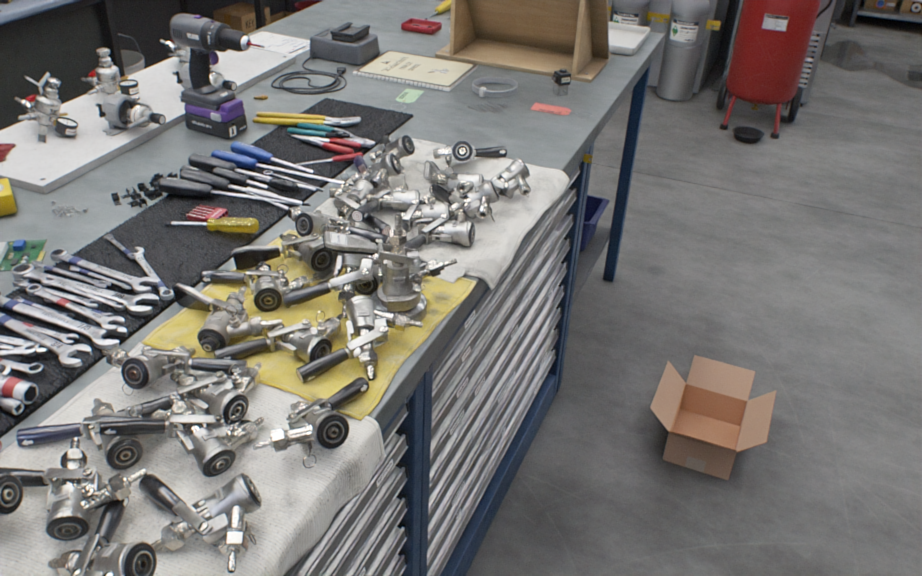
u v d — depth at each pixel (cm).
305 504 99.1
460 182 159.2
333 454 106.3
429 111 206.9
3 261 142.4
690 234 349.4
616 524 217.6
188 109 189.4
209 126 188.5
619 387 264.3
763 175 400.7
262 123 194.2
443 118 203.4
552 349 246.9
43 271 140.5
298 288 134.2
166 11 462.1
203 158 171.2
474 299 143.2
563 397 259.3
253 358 122.3
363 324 121.8
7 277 138.6
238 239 150.6
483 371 177.3
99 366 120.1
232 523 90.3
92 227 153.4
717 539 214.5
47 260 143.4
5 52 318.4
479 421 187.3
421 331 129.2
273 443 101.4
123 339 124.9
